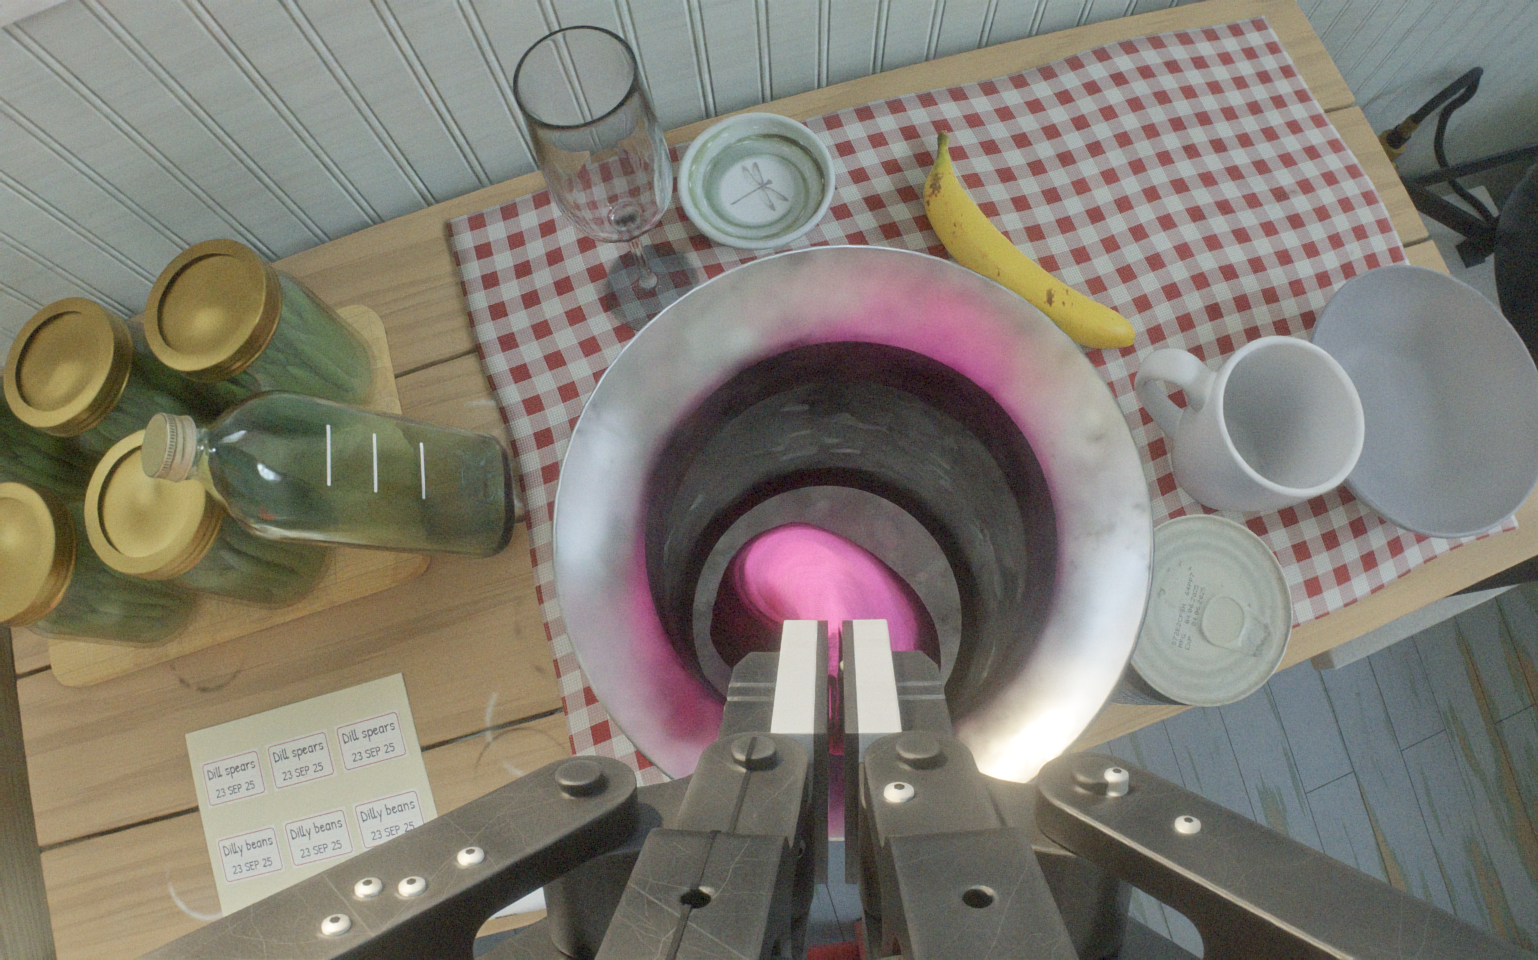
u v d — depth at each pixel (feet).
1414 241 1.901
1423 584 1.698
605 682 0.749
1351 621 1.687
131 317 2.065
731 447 1.403
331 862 1.629
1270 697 3.987
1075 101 1.982
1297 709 3.967
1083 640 0.767
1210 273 1.873
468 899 0.264
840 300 0.853
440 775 1.673
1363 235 1.885
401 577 1.724
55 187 1.578
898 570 1.732
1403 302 1.749
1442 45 2.755
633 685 0.762
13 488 1.345
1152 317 1.851
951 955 0.212
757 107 2.004
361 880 0.262
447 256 1.938
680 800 0.338
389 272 1.934
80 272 1.837
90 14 1.269
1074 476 0.814
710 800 0.310
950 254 1.897
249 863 1.627
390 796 1.657
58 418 1.372
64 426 1.382
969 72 2.013
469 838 0.288
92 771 1.683
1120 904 0.301
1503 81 3.181
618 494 0.819
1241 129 1.959
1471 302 1.697
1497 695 3.930
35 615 1.325
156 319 1.409
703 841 0.262
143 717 1.709
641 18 1.744
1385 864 3.767
